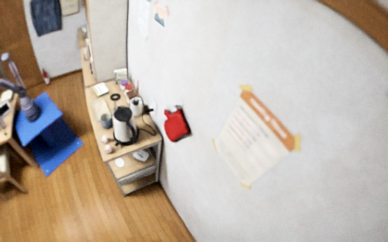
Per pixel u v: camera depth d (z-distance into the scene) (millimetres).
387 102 162
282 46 320
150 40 876
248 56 408
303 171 362
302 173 366
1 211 920
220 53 487
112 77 1432
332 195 296
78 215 1331
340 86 240
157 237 1421
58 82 2399
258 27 351
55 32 1877
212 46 505
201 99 648
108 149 965
